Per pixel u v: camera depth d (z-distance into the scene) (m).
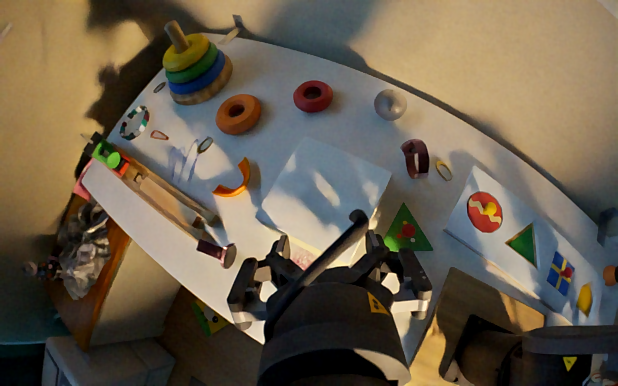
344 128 0.319
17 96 0.193
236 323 0.163
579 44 0.138
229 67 0.328
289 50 0.352
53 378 0.328
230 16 0.345
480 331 0.257
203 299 0.276
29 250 0.399
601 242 0.292
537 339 0.137
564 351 0.118
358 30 0.295
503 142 0.345
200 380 0.815
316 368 0.099
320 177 0.248
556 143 0.274
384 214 0.297
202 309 0.852
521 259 0.278
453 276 0.275
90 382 0.388
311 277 0.093
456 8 0.196
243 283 0.175
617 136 0.185
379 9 0.246
